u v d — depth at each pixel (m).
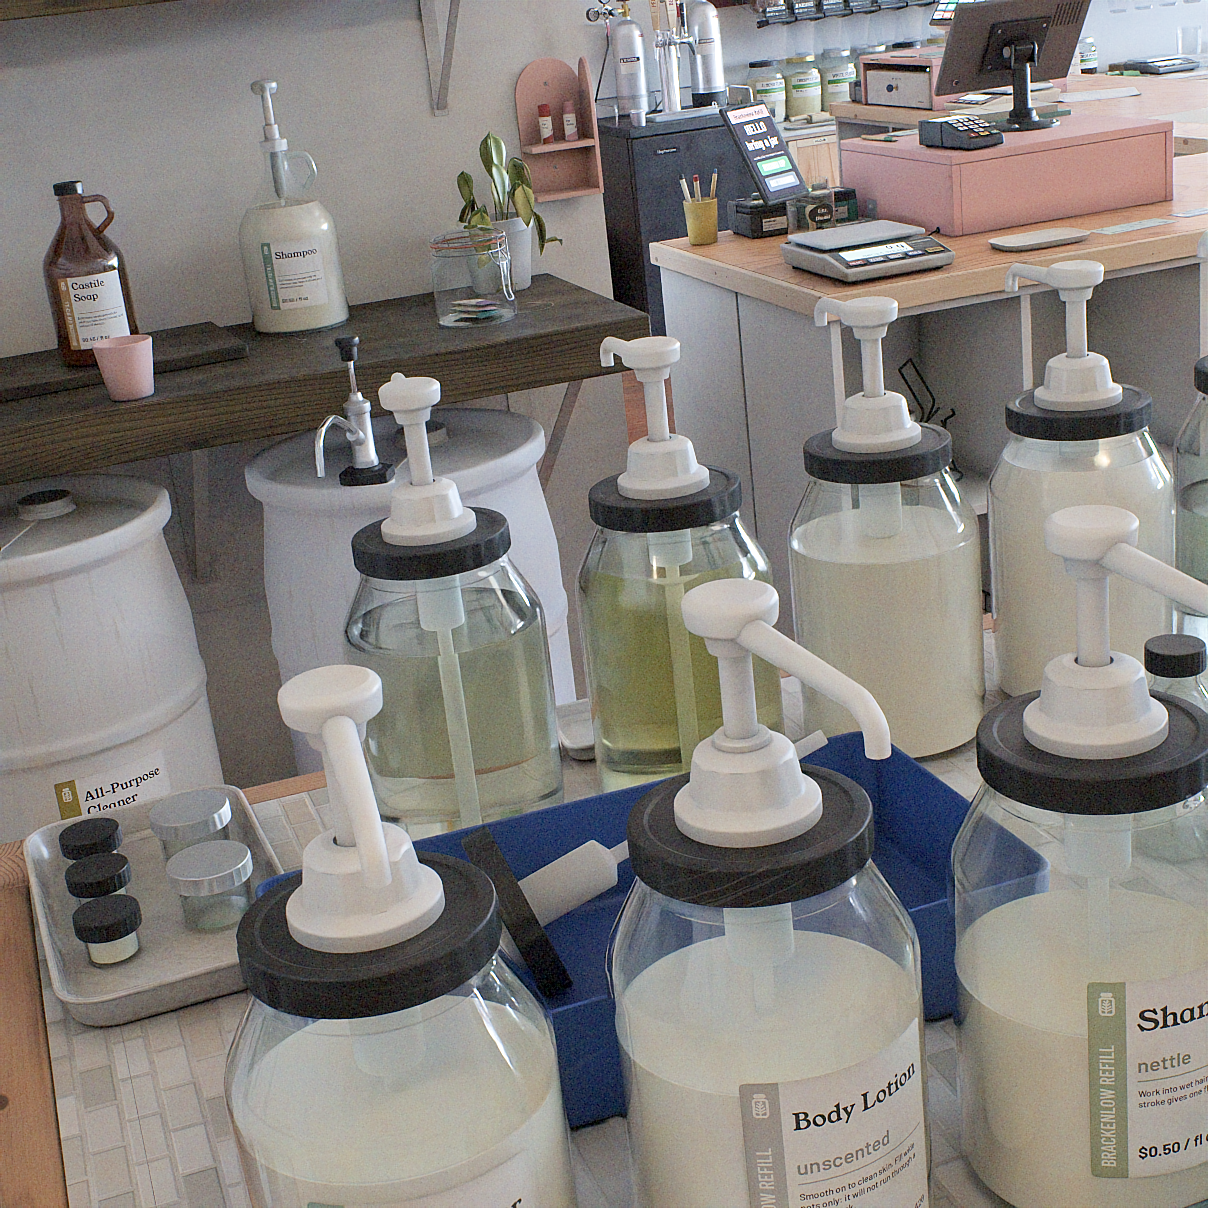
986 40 3.634
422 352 2.829
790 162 3.402
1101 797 0.881
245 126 3.155
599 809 1.309
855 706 0.756
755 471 3.536
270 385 2.759
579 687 3.663
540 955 1.153
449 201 3.306
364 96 3.206
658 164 7.103
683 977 0.957
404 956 0.792
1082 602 0.903
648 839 0.868
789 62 7.721
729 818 0.855
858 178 3.786
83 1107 1.162
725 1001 0.932
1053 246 3.269
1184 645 1.273
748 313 3.408
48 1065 1.213
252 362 2.898
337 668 0.809
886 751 0.753
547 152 3.330
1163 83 5.653
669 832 0.874
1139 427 1.494
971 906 1.014
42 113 3.044
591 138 3.302
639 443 1.406
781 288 3.210
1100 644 0.907
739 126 3.346
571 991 1.221
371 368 2.802
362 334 3.021
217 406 2.742
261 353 2.960
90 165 3.091
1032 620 1.540
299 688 0.792
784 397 3.331
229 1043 1.214
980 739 0.932
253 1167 0.824
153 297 3.184
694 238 3.696
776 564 3.533
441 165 3.283
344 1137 0.829
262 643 3.423
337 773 0.738
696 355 3.706
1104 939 0.885
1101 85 5.795
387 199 3.269
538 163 3.330
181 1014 1.254
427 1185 0.792
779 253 3.506
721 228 7.260
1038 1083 0.928
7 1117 1.160
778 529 3.487
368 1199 0.794
